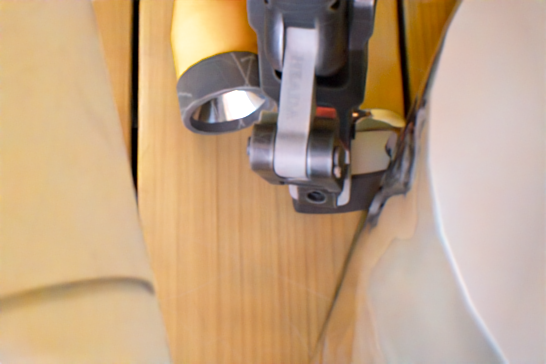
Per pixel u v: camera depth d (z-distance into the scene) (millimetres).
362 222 501
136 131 671
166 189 506
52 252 145
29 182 147
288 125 370
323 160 366
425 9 534
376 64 525
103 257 153
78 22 172
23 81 153
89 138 162
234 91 482
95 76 172
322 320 488
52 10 165
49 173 150
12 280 139
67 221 150
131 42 529
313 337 486
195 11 494
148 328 159
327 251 497
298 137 368
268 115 384
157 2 534
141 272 164
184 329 486
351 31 390
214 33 488
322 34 363
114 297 152
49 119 155
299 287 492
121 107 518
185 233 500
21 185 146
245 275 494
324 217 502
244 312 489
